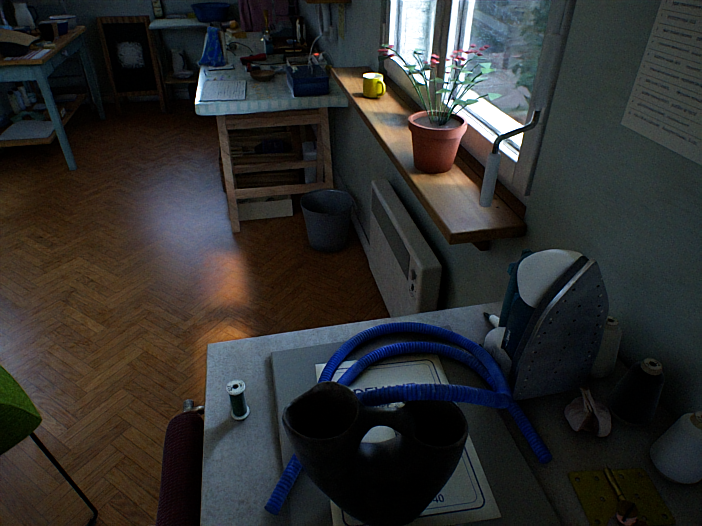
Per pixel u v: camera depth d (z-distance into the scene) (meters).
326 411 0.517
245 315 2.186
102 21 4.083
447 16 1.290
